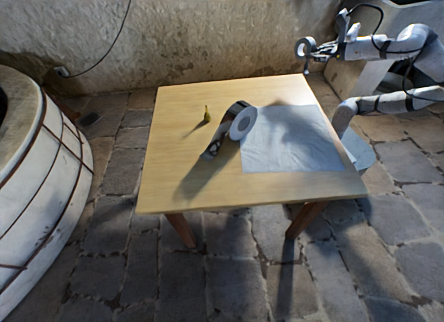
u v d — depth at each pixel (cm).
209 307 109.1
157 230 136.3
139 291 115.5
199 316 106.9
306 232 128.3
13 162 103.6
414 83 201.2
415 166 151.3
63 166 135.3
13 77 150.5
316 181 69.3
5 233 100.4
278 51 207.8
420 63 68.2
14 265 106.8
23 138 111.4
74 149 152.8
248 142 81.7
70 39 188.2
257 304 108.2
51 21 176.8
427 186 141.5
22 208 107.7
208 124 89.5
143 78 223.3
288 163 74.3
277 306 107.1
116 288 117.3
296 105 93.0
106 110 217.6
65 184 134.9
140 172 165.5
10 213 102.6
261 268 118.5
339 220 131.7
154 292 114.8
